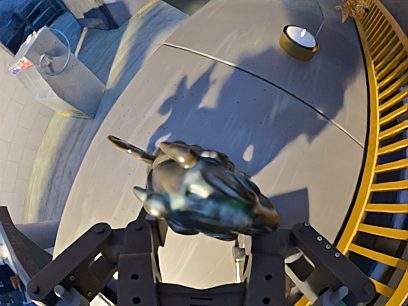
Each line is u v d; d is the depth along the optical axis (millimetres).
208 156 51
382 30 77
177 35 176
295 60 155
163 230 85
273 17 174
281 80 151
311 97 144
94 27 1482
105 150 153
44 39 478
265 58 158
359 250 72
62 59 691
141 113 157
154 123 153
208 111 150
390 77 82
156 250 73
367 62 134
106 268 59
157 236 78
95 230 60
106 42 1395
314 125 138
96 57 1356
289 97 146
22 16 1045
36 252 220
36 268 166
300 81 149
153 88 162
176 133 149
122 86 1214
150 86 163
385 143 121
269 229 53
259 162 137
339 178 125
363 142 127
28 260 162
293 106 144
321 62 152
